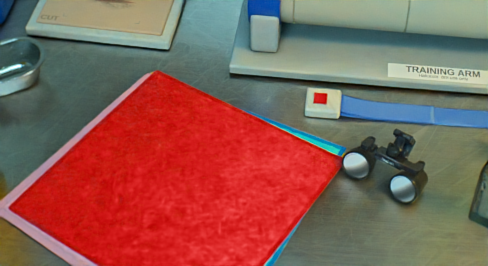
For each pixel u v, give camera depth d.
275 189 0.829
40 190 0.809
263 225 0.794
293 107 0.926
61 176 0.825
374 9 0.926
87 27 0.988
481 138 0.901
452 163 0.873
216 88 0.942
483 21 0.924
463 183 0.852
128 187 0.820
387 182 0.850
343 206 0.824
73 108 0.907
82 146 0.857
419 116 0.919
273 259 0.770
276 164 0.853
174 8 1.024
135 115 0.895
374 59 0.968
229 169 0.845
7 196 0.805
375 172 0.860
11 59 0.943
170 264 0.754
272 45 0.960
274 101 0.931
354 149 0.844
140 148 0.860
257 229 0.790
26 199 0.800
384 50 0.981
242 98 0.932
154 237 0.776
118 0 1.026
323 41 0.988
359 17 0.934
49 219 0.783
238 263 0.759
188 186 0.825
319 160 0.860
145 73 0.955
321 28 1.006
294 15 0.940
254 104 0.926
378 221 0.812
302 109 0.924
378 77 0.946
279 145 0.874
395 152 0.829
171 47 0.990
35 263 0.751
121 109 0.901
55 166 0.834
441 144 0.893
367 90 0.951
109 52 0.978
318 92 0.928
